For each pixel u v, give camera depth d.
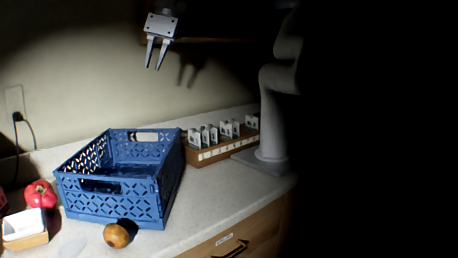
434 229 1.121
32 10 0.537
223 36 0.744
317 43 0.683
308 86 0.691
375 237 1.473
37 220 0.414
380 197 1.475
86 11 0.673
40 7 0.554
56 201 0.503
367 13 1.300
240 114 1.217
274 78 0.716
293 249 0.924
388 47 1.258
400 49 1.196
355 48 1.441
